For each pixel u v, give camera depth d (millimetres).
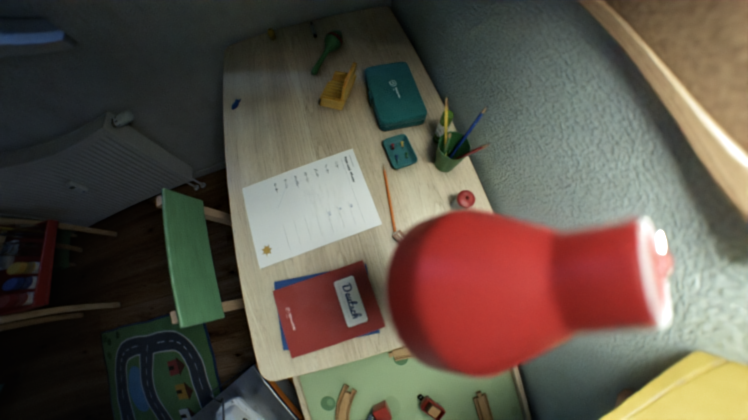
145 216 1239
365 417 561
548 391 466
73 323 1050
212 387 1007
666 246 89
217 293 556
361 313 456
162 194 494
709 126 122
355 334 446
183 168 1082
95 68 507
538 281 97
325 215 513
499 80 385
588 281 80
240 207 518
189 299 467
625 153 213
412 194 526
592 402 323
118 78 574
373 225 507
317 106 587
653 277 62
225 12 566
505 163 449
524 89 337
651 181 190
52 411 925
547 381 467
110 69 533
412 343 143
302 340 442
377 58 632
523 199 427
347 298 463
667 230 181
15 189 654
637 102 179
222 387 1013
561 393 417
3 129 560
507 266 108
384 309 465
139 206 1256
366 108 585
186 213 549
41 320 856
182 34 566
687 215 158
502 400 567
